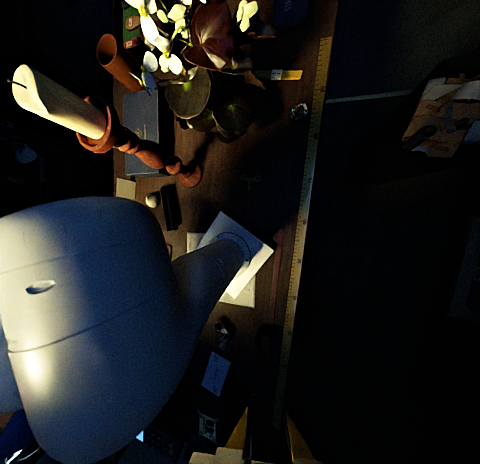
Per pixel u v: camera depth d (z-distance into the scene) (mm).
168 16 157
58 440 70
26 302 70
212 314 421
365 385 1140
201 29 168
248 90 345
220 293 199
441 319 913
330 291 1159
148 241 107
